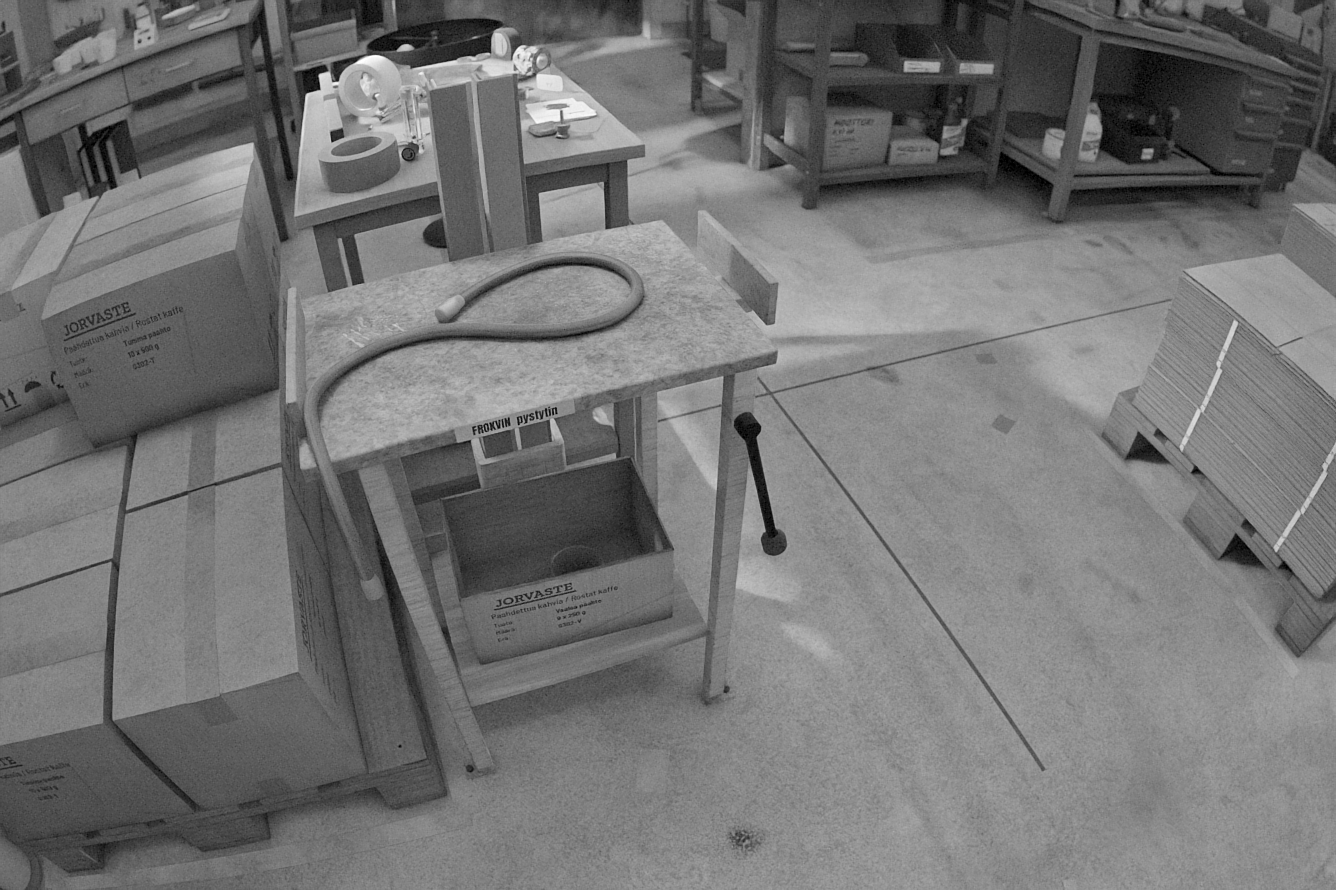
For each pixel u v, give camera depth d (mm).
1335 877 923
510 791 1213
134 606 934
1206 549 1562
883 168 2745
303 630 966
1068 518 1645
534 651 1165
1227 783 1133
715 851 1141
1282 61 2774
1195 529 1589
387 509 797
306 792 1052
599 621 1164
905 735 1283
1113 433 1801
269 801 1035
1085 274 2476
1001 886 1062
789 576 1544
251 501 1088
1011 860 1094
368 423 765
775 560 1574
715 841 1154
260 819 1095
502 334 858
